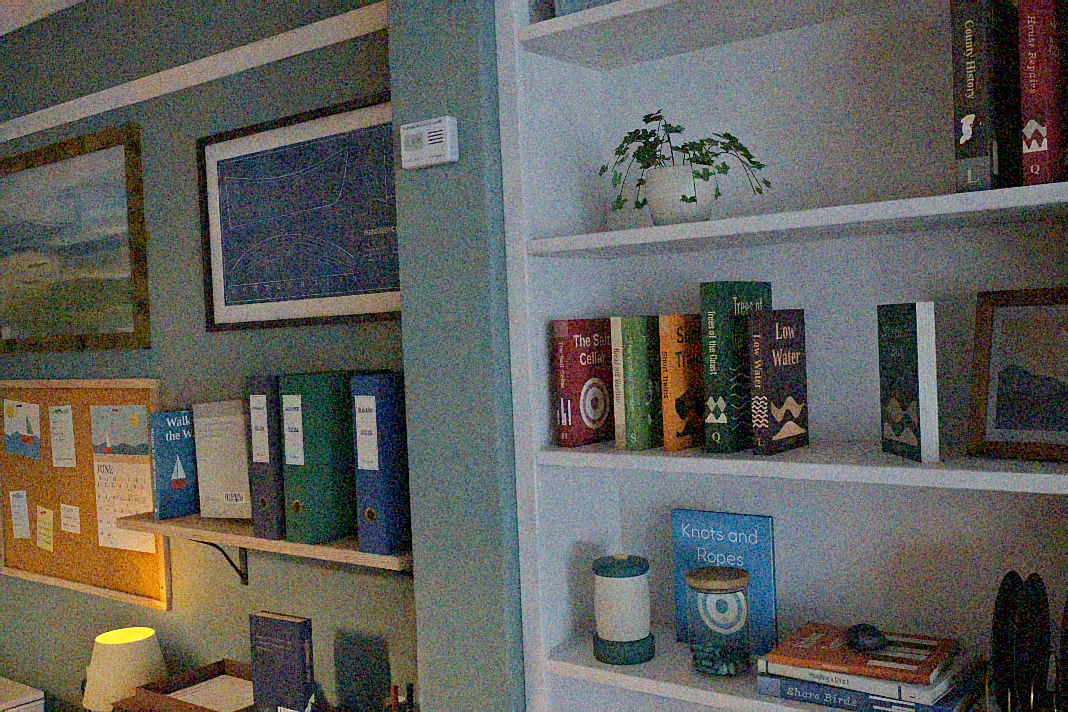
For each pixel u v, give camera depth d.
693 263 1.731
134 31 2.694
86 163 2.843
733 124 1.676
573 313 1.749
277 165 2.363
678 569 1.683
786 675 1.425
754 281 1.555
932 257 1.496
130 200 2.682
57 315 2.974
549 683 1.644
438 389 1.696
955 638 1.502
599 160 1.816
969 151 1.257
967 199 1.219
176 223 2.623
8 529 3.211
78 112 2.860
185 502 2.398
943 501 1.503
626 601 1.586
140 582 2.778
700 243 1.546
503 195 1.637
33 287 3.049
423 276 1.704
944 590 1.508
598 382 1.696
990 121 1.246
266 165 2.386
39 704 2.929
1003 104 1.292
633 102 1.787
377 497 1.871
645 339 1.575
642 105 1.776
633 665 1.583
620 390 1.578
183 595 2.681
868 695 1.349
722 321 1.480
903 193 1.517
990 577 1.469
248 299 2.449
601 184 1.819
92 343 2.846
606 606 1.595
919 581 1.530
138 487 2.761
